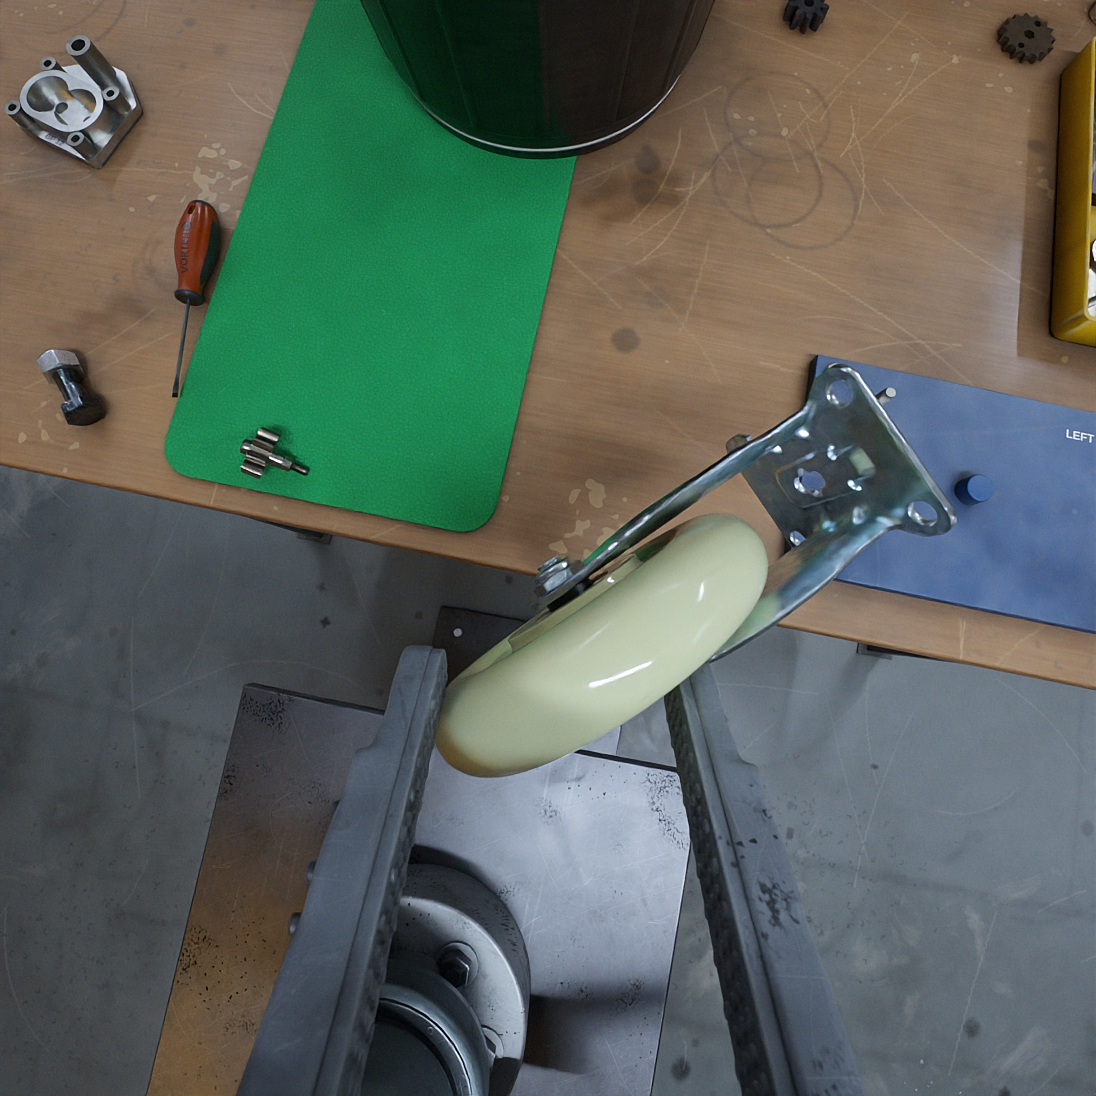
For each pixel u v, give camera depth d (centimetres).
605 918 36.7
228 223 40.5
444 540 37.0
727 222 40.4
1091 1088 110.4
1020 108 42.0
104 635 124.6
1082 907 115.7
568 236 40.2
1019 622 36.1
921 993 113.4
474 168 40.7
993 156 41.3
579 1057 35.4
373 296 39.1
